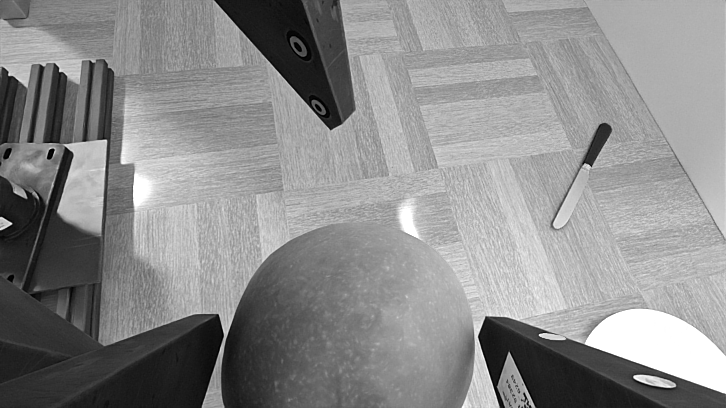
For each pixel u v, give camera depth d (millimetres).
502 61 661
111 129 528
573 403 67
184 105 556
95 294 430
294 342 88
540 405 77
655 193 583
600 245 537
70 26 591
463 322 103
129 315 436
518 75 651
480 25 691
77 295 410
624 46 679
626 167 597
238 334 99
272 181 522
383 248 104
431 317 94
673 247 548
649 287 519
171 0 635
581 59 684
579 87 655
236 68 593
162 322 436
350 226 116
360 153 555
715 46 537
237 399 92
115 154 513
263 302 98
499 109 617
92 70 534
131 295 444
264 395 87
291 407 84
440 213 530
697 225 568
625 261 531
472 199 545
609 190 576
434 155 568
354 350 86
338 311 90
